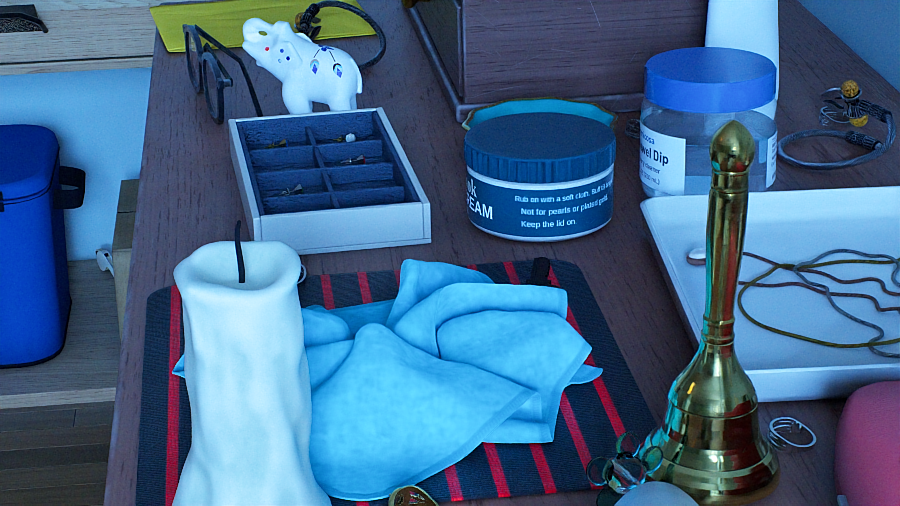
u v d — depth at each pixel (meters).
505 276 0.956
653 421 0.807
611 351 0.872
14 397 2.310
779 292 0.924
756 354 0.860
